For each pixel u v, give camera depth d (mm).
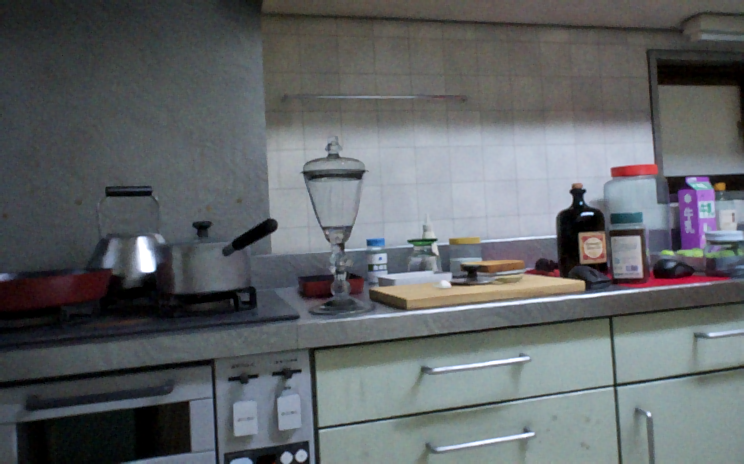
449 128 1765
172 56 1566
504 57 1823
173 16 1571
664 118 2109
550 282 1204
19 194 1458
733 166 2181
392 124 1718
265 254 1608
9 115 1459
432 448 1029
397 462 1040
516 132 1823
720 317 1234
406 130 1729
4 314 1039
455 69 1778
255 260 1587
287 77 1644
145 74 1546
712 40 2035
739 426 1235
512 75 1827
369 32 1712
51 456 1099
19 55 1471
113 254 1238
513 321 1090
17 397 888
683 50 2009
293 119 1643
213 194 1579
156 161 1544
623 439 1161
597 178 1891
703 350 1220
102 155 1511
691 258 1451
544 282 1210
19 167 1460
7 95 1460
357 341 1012
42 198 1471
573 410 1135
